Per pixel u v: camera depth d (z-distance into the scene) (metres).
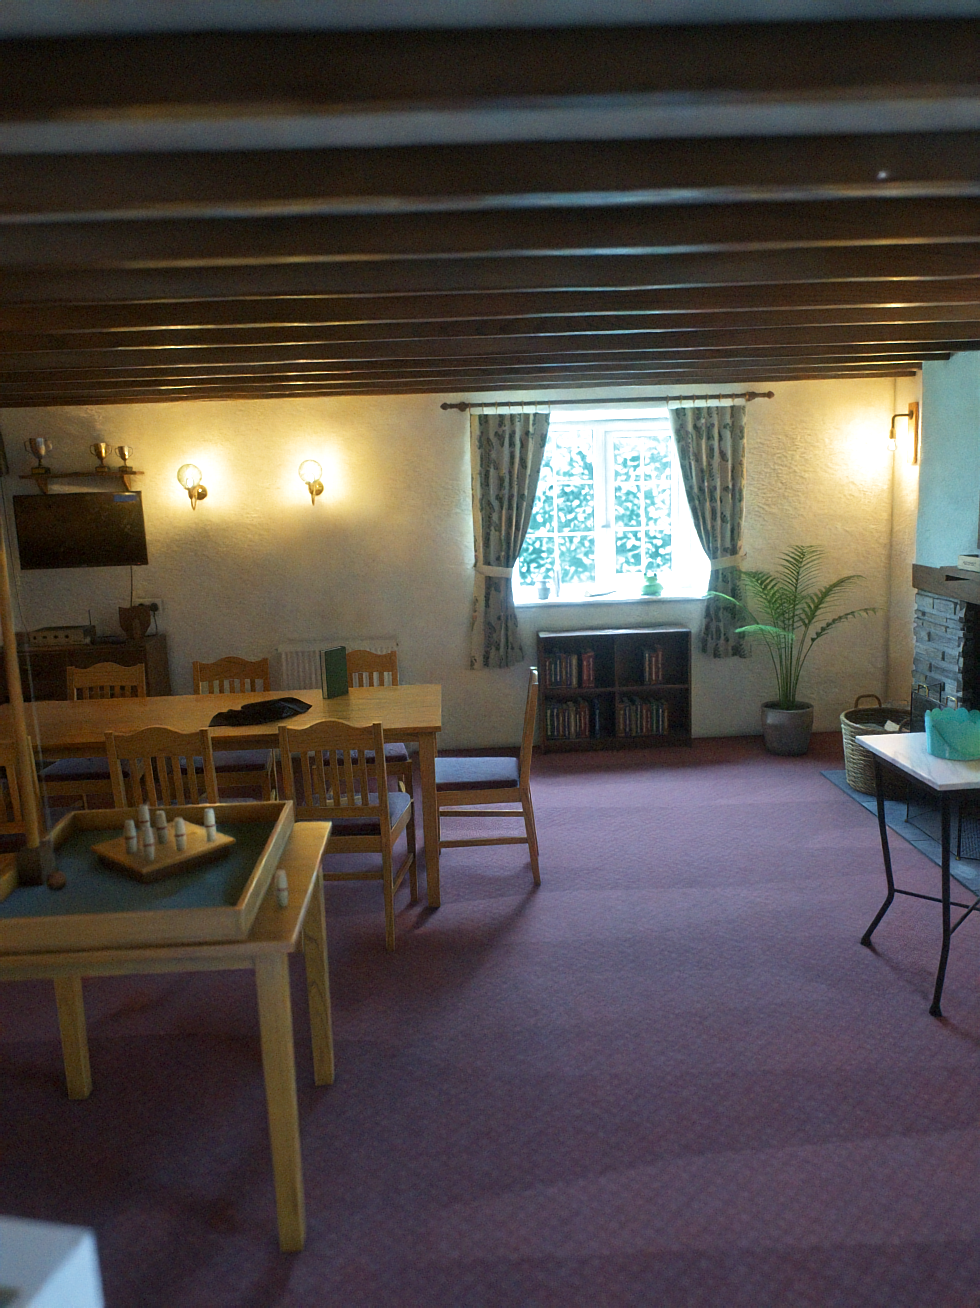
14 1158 2.614
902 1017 3.118
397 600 6.204
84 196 1.699
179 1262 2.242
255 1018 3.254
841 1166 2.468
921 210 2.187
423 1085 2.862
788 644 6.081
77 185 1.695
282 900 2.272
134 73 1.260
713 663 6.359
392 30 1.263
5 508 6.013
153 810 2.779
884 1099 2.720
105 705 4.469
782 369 5.380
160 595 6.138
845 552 6.271
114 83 1.262
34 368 3.955
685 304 3.067
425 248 2.157
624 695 6.351
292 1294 2.142
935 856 4.336
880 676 6.418
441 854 4.610
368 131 1.634
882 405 6.130
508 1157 2.547
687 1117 2.677
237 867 2.473
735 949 3.599
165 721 4.120
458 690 6.318
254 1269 2.214
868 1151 2.518
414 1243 2.272
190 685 6.240
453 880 4.307
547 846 4.659
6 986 3.528
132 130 1.593
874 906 3.900
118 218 2.113
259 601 6.169
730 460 6.023
